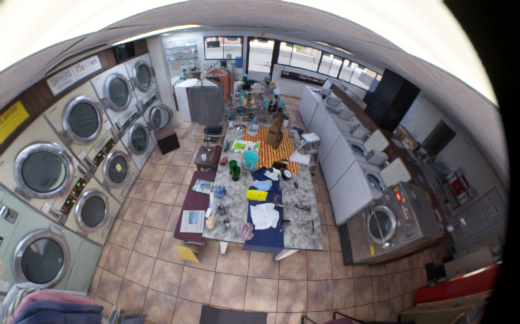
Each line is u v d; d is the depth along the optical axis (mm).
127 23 367
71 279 1298
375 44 298
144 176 2821
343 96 2649
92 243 1762
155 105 2972
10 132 542
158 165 2977
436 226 666
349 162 1913
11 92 283
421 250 926
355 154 1841
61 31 134
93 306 702
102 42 563
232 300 1652
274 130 1671
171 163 2995
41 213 979
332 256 1875
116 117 1960
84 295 787
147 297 1640
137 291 1673
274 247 1180
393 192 1093
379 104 1589
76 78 1076
